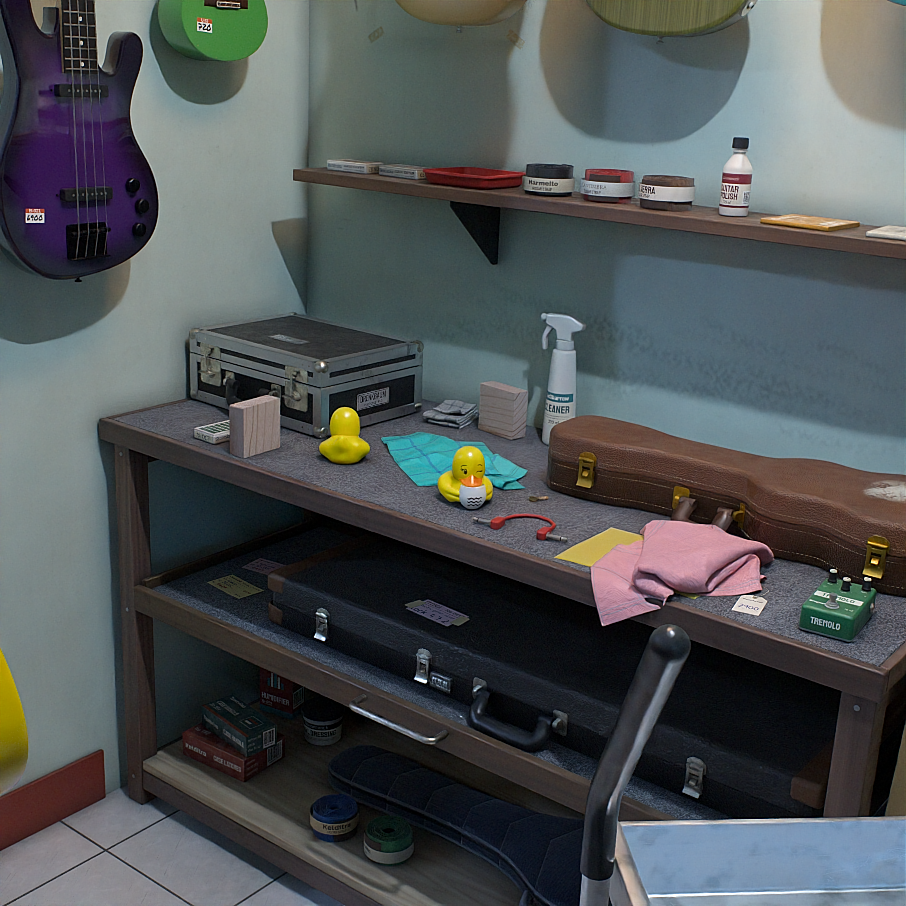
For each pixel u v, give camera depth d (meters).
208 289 2.491
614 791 1.068
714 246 2.100
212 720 2.520
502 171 2.300
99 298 2.291
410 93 2.427
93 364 2.312
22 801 2.390
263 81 2.487
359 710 2.001
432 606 2.140
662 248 2.161
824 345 2.018
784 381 2.073
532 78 2.250
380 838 2.218
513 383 2.420
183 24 2.174
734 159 1.941
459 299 2.459
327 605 2.170
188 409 2.419
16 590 2.286
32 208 1.990
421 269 2.502
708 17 1.880
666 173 2.126
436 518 1.907
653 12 1.933
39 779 2.416
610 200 2.063
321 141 2.596
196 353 2.450
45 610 2.347
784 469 1.866
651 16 1.937
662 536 1.799
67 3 1.952
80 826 2.461
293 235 2.644
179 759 2.522
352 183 2.335
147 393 2.427
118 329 2.339
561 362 2.241
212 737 2.512
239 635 2.217
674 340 2.184
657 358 2.212
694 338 2.159
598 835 1.106
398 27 2.411
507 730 1.913
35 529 2.290
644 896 1.083
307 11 2.539
